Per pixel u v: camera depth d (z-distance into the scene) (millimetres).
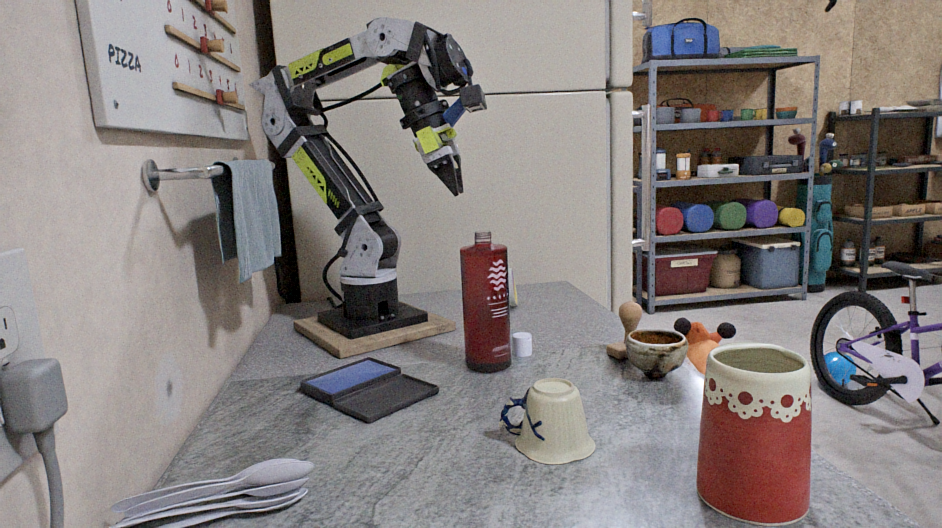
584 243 1348
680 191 4561
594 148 1312
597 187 1329
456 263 1314
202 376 739
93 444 466
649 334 768
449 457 573
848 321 3789
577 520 466
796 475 442
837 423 2470
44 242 421
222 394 756
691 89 4428
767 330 3697
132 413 539
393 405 690
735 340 3546
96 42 495
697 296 4199
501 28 1237
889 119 4704
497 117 1269
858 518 450
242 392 760
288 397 736
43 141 429
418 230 1289
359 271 958
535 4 1238
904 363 2297
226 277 881
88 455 458
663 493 496
